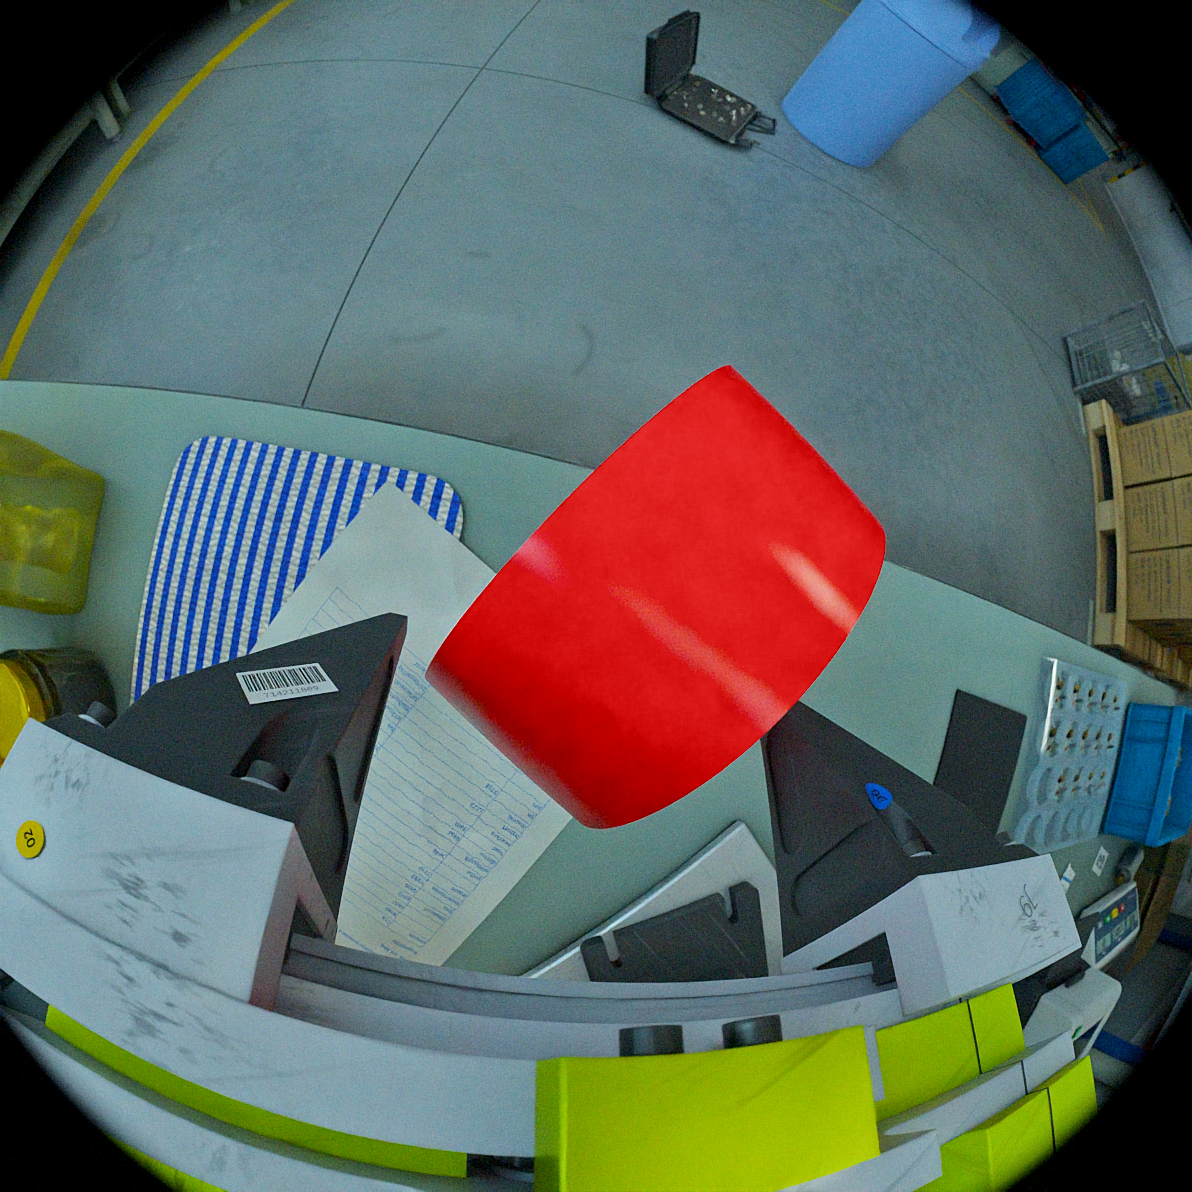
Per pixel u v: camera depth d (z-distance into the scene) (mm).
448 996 51
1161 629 1494
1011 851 72
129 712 53
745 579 88
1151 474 1440
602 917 329
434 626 308
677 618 87
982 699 414
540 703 97
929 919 57
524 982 55
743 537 89
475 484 321
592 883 329
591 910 328
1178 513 1292
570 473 334
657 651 88
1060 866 471
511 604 91
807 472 99
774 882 348
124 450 263
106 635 259
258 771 54
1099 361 1583
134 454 266
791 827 99
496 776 317
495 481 323
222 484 280
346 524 299
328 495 296
